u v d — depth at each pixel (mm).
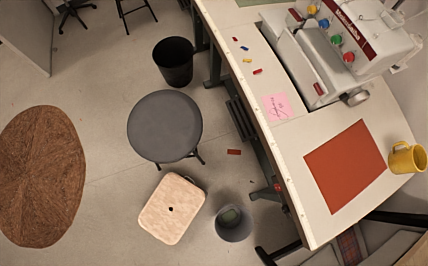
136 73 1398
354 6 298
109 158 1211
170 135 788
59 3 1543
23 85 1384
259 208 1133
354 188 439
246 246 1064
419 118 472
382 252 495
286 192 454
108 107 1317
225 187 1170
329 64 433
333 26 343
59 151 1210
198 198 962
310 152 468
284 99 511
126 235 1070
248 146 1246
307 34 460
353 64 335
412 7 363
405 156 392
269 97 511
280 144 475
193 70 1405
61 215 1079
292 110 502
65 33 1553
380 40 273
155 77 1387
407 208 580
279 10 545
